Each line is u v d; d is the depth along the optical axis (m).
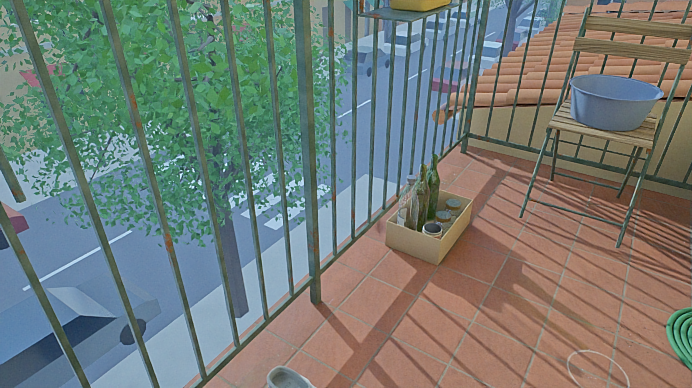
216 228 0.985
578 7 4.921
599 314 1.459
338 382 1.239
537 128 2.344
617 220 1.926
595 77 1.760
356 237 1.618
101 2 0.648
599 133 1.583
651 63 2.480
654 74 2.318
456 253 1.728
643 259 1.701
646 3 4.063
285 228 1.220
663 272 1.637
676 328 1.389
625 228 1.737
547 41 3.657
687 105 1.939
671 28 1.676
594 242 1.791
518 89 2.172
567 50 3.212
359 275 1.618
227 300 1.097
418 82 1.693
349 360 1.302
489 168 2.334
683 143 2.009
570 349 1.338
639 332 1.395
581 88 1.763
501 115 2.421
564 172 2.299
